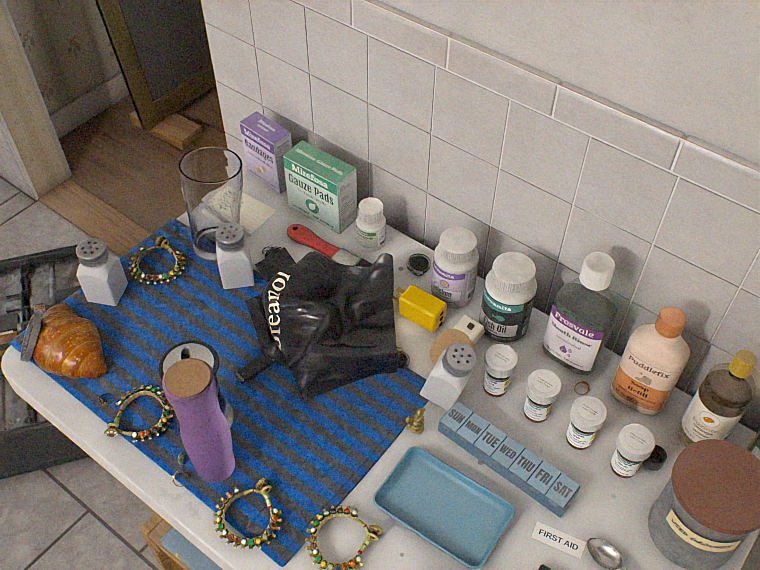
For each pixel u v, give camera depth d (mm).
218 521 950
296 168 1222
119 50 2307
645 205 960
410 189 1223
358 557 927
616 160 946
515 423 1055
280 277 1127
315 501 981
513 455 997
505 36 948
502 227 1145
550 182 1034
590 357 1065
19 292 1963
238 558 940
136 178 2420
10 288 1973
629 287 1061
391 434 1039
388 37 1054
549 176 1028
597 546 947
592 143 952
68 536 1723
